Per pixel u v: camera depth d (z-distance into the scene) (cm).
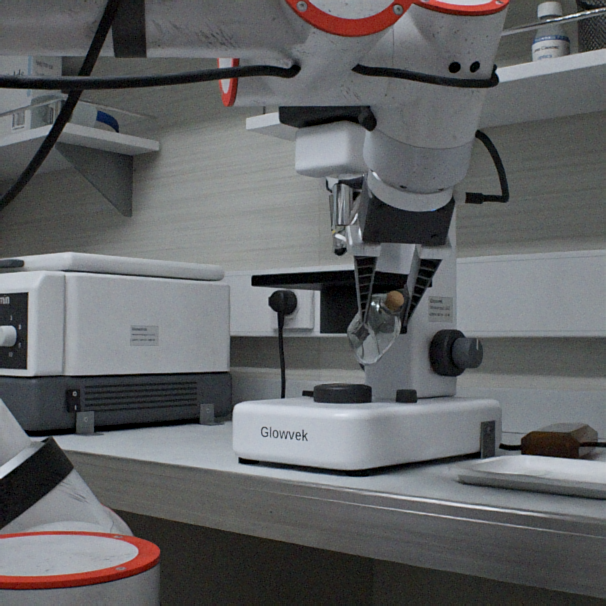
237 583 118.4
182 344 137.2
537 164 129.7
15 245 211.5
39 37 47.4
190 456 101.5
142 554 48.0
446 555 65.1
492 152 68.4
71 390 121.6
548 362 127.6
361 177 96.6
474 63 61.4
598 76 106.7
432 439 93.6
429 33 59.9
